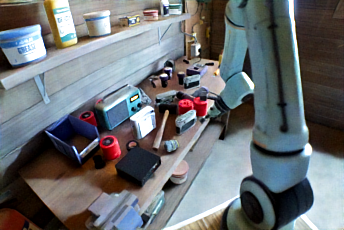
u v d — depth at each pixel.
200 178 1.697
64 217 0.575
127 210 0.483
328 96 1.962
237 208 0.384
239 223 0.358
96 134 0.834
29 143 0.775
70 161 0.792
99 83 1.070
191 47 1.663
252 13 0.249
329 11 1.545
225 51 0.503
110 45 1.050
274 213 0.272
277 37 0.236
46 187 0.674
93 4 0.852
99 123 1.015
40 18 0.660
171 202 1.265
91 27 0.765
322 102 2.041
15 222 0.662
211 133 1.834
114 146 0.767
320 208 1.318
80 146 0.865
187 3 1.607
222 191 1.567
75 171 0.746
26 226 0.715
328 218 1.247
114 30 0.901
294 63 0.240
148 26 0.996
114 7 0.973
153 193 0.672
